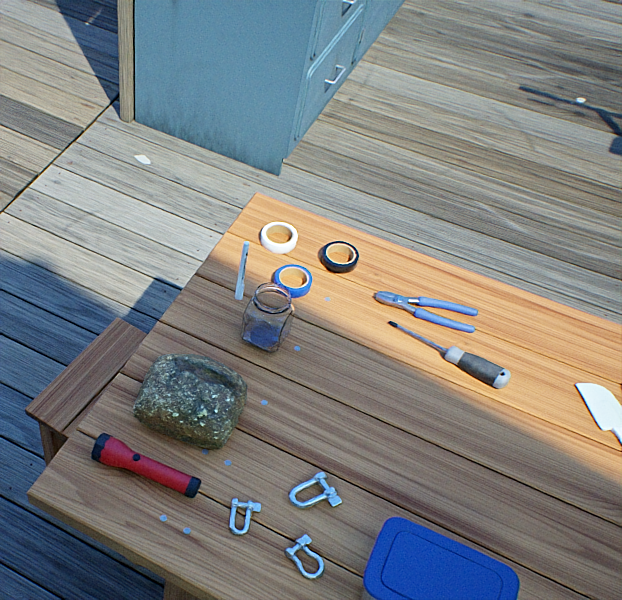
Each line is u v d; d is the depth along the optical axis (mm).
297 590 1128
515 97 3114
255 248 1534
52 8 3427
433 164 2878
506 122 3024
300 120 2688
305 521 1192
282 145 2728
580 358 1389
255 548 1164
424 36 3354
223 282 1479
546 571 1157
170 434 1259
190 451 1259
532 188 2811
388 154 2909
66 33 3322
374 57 3264
